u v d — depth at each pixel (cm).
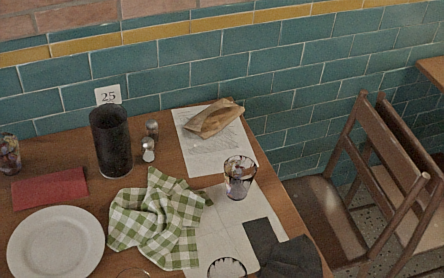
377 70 177.3
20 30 117.5
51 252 113.5
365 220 216.1
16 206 122.9
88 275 110.8
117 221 120.6
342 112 188.5
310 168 209.4
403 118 207.4
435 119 218.0
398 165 132.7
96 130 119.1
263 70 157.1
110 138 120.5
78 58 129.4
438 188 124.9
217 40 141.8
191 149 141.3
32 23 117.5
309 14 146.8
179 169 135.7
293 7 142.6
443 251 204.7
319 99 177.7
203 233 120.7
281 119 178.3
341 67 169.2
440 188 124.3
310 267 113.9
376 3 152.6
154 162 137.2
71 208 122.0
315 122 187.3
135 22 127.7
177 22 132.7
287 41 151.5
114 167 128.6
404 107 201.7
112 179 132.1
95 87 138.5
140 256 115.2
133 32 129.7
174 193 124.9
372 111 142.2
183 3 128.7
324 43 157.7
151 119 137.9
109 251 115.8
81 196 127.0
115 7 122.7
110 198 127.4
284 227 122.9
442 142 236.7
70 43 125.2
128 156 129.4
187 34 136.8
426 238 155.5
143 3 124.4
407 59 178.9
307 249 117.7
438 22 170.1
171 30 133.6
